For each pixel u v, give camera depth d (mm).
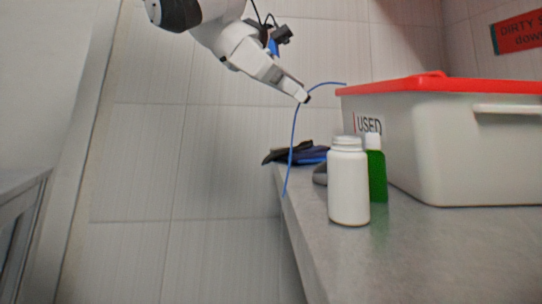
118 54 836
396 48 976
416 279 205
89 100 776
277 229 764
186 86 837
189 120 811
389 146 455
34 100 889
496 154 377
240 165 796
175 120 805
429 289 194
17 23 947
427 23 1024
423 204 363
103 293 672
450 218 319
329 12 978
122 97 802
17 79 899
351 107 633
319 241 258
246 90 859
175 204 746
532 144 388
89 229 703
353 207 295
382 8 1014
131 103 802
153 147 777
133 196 737
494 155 377
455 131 376
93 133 767
